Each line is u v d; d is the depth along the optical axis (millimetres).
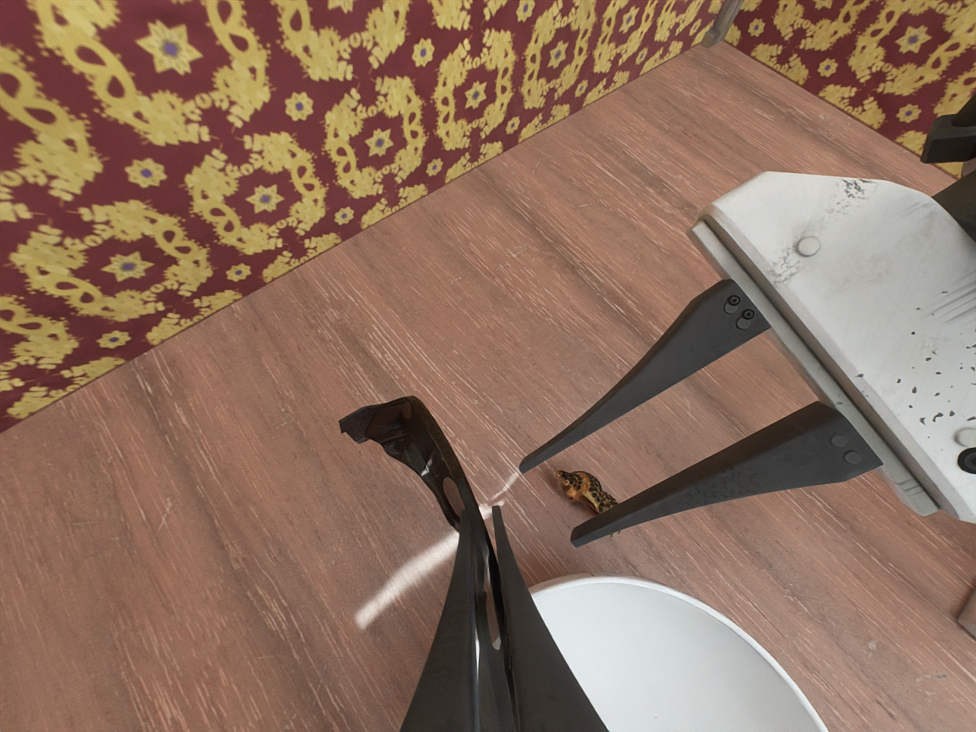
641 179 525
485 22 376
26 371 342
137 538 337
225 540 338
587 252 473
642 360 155
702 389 406
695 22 602
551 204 503
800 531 353
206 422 379
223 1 249
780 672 214
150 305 371
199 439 372
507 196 506
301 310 431
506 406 393
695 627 257
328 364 406
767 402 402
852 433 127
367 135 385
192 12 244
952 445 114
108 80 242
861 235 114
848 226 115
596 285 454
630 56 561
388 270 455
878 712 302
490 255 468
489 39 393
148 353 406
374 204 457
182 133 287
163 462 363
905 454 123
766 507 361
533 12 402
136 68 246
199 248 360
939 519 360
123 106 255
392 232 478
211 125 295
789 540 350
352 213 446
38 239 279
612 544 345
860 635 322
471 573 140
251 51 277
